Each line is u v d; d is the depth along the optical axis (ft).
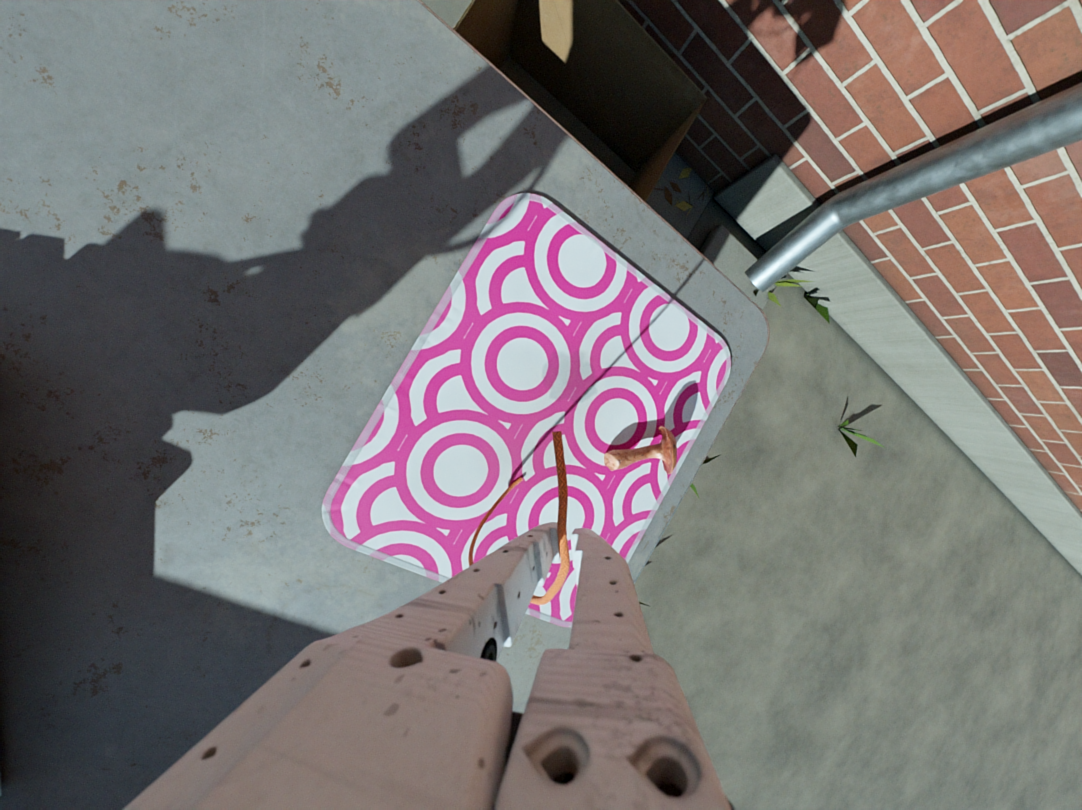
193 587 0.700
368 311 0.735
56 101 0.570
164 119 0.612
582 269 0.844
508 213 0.783
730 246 3.602
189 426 0.670
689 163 3.515
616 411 0.909
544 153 0.800
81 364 0.616
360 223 0.714
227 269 0.661
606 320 0.875
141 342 0.637
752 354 1.023
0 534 0.609
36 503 0.618
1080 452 4.111
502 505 0.851
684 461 0.996
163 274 0.635
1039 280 2.734
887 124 2.393
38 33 0.555
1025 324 3.111
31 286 0.587
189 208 0.635
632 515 0.956
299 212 0.683
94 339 0.618
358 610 0.794
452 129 0.742
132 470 0.653
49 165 0.577
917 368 4.249
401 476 0.779
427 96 0.722
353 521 0.762
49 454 0.617
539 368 0.840
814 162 2.873
